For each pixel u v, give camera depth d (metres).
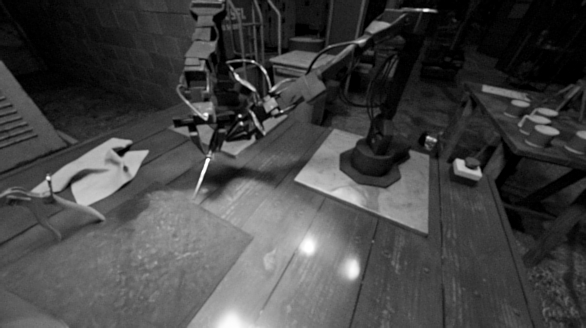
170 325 0.358
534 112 1.169
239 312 0.380
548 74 5.586
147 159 0.727
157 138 0.837
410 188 0.631
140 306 0.378
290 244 0.492
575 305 1.135
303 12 7.415
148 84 2.750
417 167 0.714
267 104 0.520
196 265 0.441
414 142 2.476
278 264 0.453
